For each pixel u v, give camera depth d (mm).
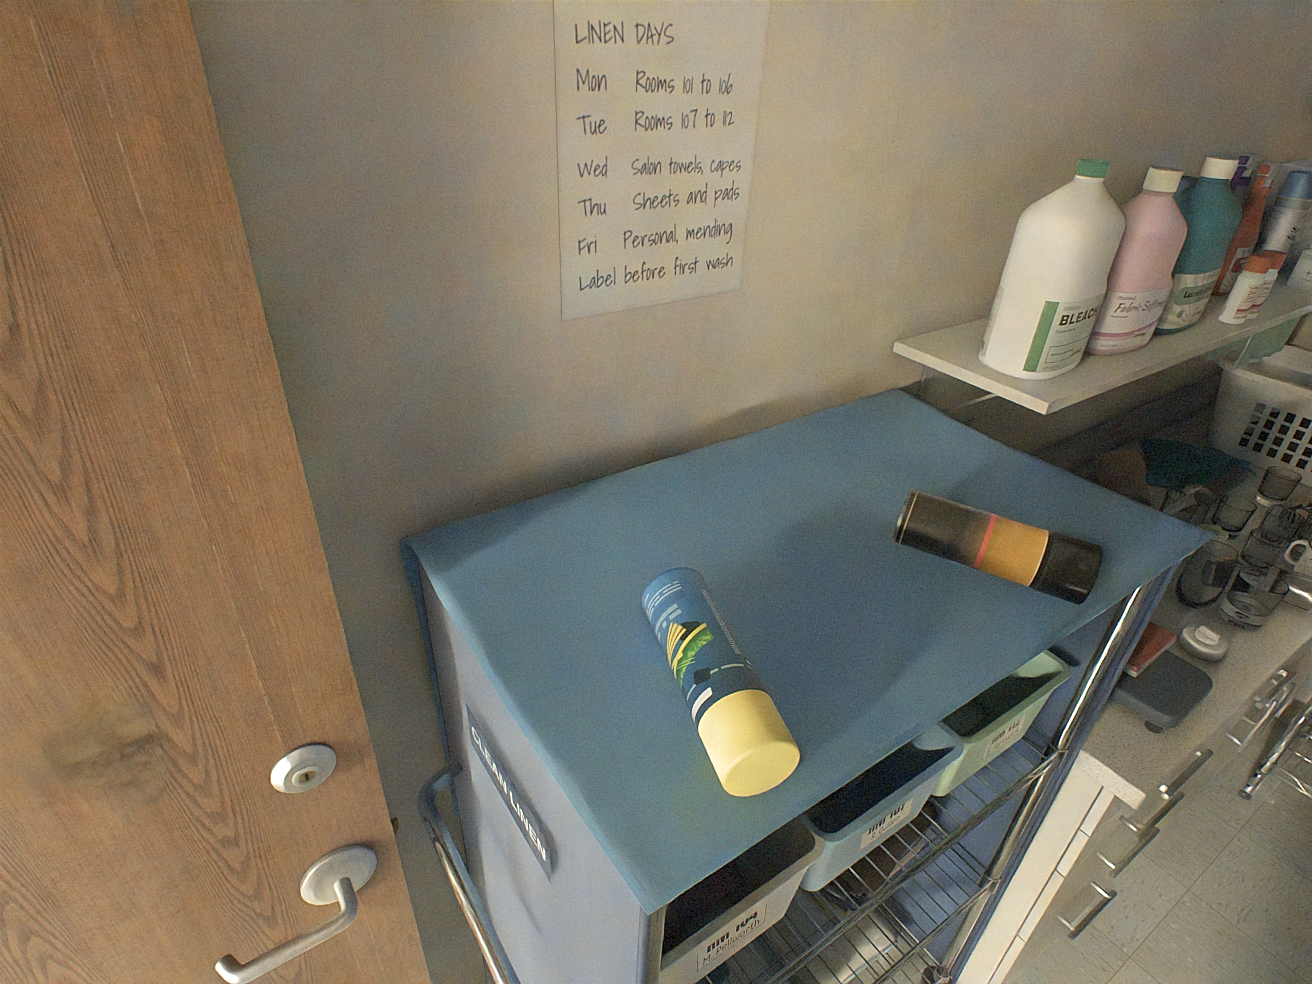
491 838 935
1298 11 1547
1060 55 1181
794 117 943
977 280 1342
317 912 865
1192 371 2189
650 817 562
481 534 830
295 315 717
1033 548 777
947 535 807
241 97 615
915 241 1192
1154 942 1807
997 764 1301
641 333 965
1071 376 1177
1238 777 2231
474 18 685
